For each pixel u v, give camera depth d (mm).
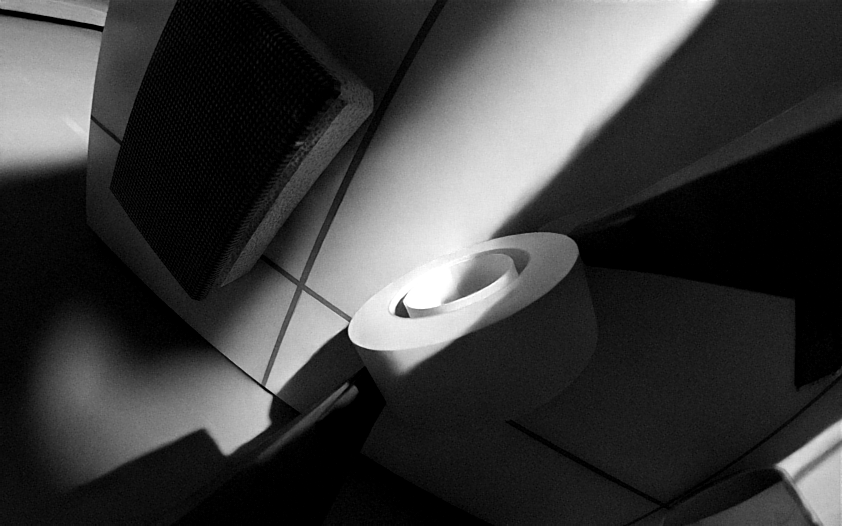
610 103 74
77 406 94
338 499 130
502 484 133
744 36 58
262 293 128
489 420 51
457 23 77
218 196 78
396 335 56
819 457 88
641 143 76
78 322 118
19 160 154
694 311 86
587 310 57
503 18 73
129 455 95
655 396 99
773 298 77
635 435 107
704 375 92
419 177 95
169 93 72
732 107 65
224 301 136
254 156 71
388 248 105
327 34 86
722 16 58
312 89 62
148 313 148
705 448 101
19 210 132
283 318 129
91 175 138
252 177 74
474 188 92
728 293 81
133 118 78
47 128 195
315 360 133
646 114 73
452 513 151
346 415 57
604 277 91
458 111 85
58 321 112
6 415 73
